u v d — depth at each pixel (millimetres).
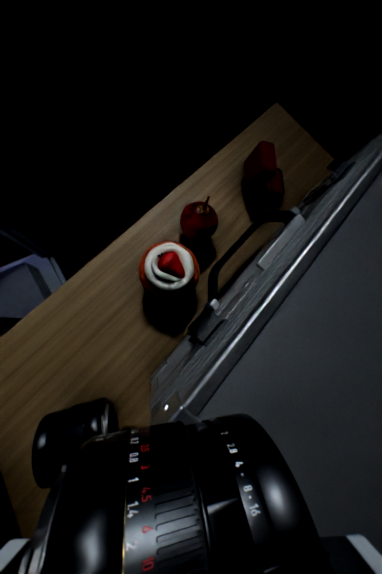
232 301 231
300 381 147
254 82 1466
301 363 150
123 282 305
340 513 138
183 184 348
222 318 210
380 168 194
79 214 1094
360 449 148
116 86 1249
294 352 150
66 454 204
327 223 173
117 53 1175
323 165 413
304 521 53
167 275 249
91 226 1096
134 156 1205
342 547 57
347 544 58
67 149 1137
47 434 210
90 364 280
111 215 1125
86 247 1074
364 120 407
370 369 159
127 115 1238
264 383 142
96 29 1025
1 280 758
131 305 302
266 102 1457
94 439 71
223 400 135
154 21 1201
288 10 1651
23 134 1105
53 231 1056
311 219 222
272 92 1483
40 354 271
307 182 399
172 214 336
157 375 260
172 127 1283
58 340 277
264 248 327
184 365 192
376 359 162
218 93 1391
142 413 282
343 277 168
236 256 346
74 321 285
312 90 1561
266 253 222
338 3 1785
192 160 1273
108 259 306
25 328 272
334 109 856
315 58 1622
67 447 206
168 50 1369
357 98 394
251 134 392
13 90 1132
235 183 368
